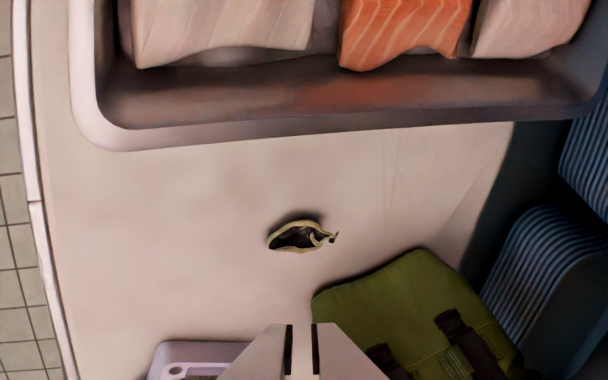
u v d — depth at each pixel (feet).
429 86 0.983
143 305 1.290
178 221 1.181
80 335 1.278
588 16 1.040
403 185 1.352
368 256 1.464
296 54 0.950
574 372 1.961
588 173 1.358
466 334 1.204
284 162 1.187
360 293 1.428
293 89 0.898
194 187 1.144
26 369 5.438
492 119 1.018
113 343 1.333
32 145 0.953
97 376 1.388
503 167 1.450
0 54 3.508
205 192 1.161
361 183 1.300
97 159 1.025
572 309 1.636
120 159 1.043
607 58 1.036
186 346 1.400
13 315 4.943
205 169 1.127
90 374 1.375
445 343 1.268
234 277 1.338
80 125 0.744
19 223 4.394
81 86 0.711
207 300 1.354
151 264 1.225
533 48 1.039
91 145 1.003
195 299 1.338
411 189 1.371
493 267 1.640
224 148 1.114
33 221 1.047
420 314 1.343
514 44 1.013
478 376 1.123
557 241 1.447
